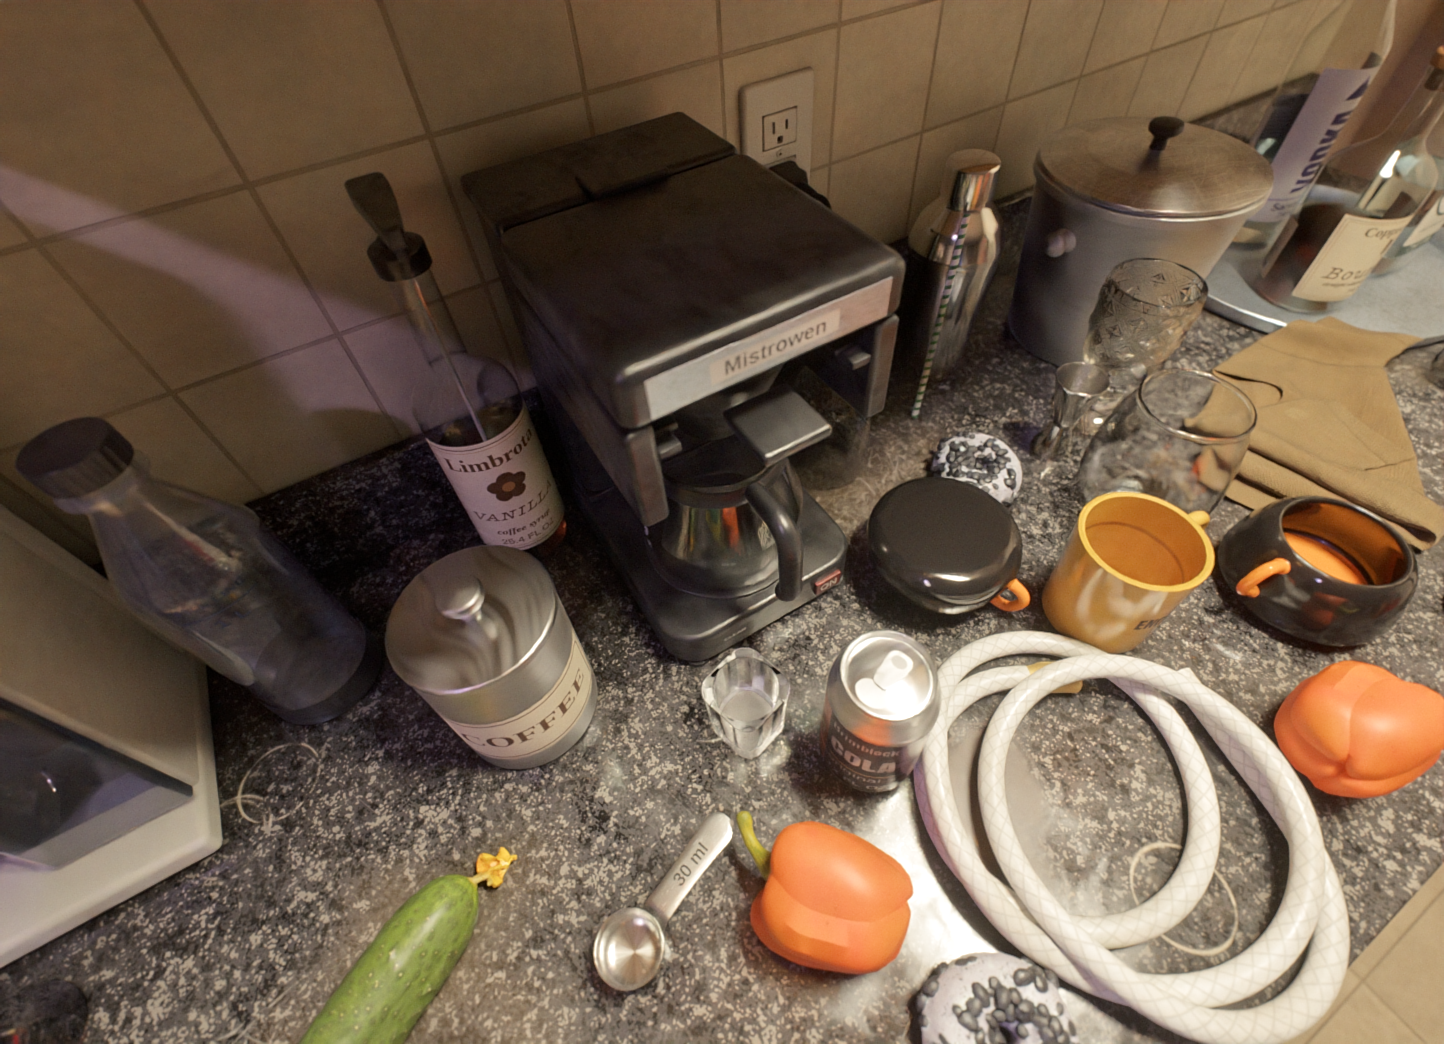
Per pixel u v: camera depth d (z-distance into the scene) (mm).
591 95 464
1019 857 402
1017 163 740
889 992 387
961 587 487
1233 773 452
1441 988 1075
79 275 383
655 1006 388
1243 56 831
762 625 529
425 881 437
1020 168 748
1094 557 454
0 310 374
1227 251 840
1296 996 364
